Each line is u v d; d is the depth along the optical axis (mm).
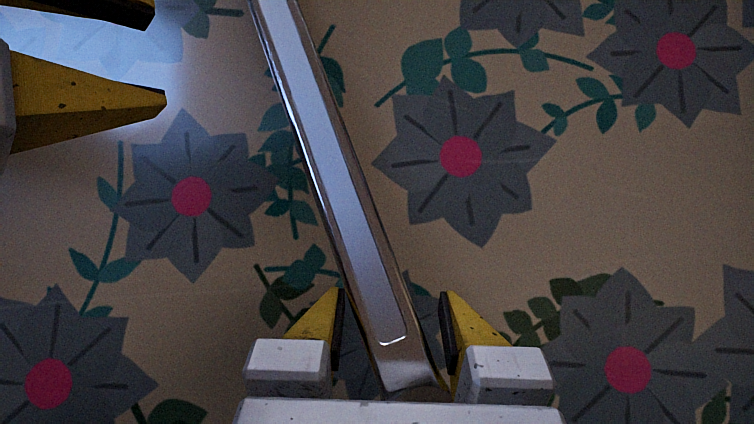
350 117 168
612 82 168
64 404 157
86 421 156
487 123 167
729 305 158
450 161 165
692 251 160
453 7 172
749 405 154
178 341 159
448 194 164
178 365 158
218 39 172
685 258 160
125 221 164
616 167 164
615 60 169
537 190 164
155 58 171
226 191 165
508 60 170
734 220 161
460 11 172
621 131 166
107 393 157
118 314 160
